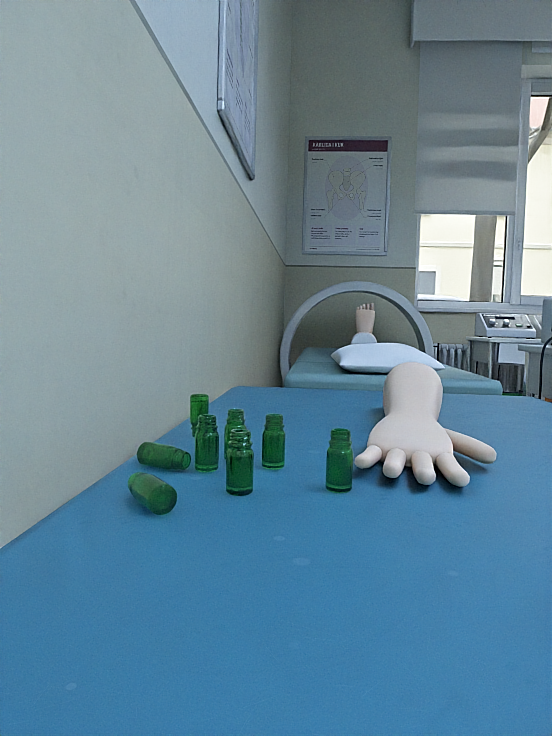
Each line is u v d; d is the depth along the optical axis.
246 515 0.369
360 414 0.813
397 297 2.886
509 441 0.639
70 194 0.489
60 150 0.466
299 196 3.348
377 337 3.375
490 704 0.185
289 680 0.196
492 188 3.223
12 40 0.386
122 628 0.227
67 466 0.502
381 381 1.465
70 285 0.496
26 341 0.424
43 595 0.252
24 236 0.415
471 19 3.080
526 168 3.359
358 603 0.254
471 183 3.232
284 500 0.403
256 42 1.613
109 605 0.246
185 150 0.886
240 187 1.482
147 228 0.709
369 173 3.293
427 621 0.239
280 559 0.300
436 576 0.284
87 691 0.187
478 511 0.388
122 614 0.238
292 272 3.389
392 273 3.335
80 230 0.512
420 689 0.193
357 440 0.625
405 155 3.272
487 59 3.170
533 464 0.530
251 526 0.349
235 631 0.228
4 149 0.383
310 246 3.361
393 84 3.244
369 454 0.479
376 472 0.488
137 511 0.370
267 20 1.985
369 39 3.234
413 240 3.308
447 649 0.218
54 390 0.472
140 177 0.674
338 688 0.193
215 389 1.220
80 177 0.507
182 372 0.919
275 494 0.417
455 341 3.334
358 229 3.326
